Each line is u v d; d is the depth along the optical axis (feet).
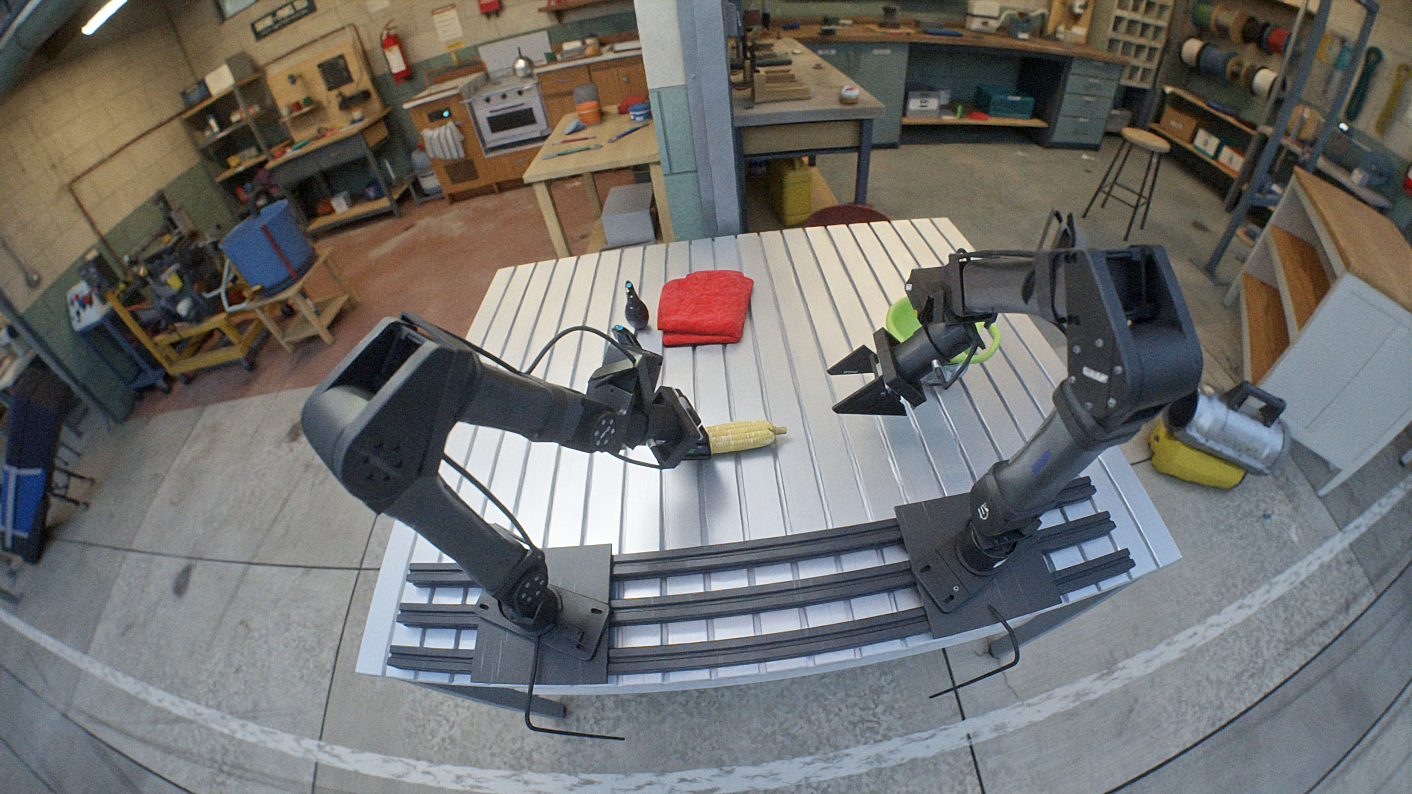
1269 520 3.911
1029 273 1.172
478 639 1.702
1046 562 1.899
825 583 1.861
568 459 2.484
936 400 2.663
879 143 11.434
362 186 11.875
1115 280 1.009
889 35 9.254
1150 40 10.478
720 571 2.011
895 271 3.503
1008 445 2.363
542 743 3.300
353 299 8.056
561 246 5.895
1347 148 5.782
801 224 6.908
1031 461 1.302
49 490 3.815
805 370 2.841
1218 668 3.020
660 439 2.033
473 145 10.196
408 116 10.783
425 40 9.467
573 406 1.500
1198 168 11.084
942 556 1.841
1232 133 9.457
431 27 9.274
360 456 0.826
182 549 4.324
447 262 8.989
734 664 1.705
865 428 2.515
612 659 1.691
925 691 3.484
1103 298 0.879
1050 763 2.876
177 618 3.598
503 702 2.624
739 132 5.188
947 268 1.716
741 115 4.987
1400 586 2.716
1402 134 4.429
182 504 4.872
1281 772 2.108
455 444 2.587
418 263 9.125
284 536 4.634
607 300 3.461
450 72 10.152
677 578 2.006
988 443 2.384
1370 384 2.963
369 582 4.295
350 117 9.905
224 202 9.662
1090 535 1.864
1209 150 9.754
